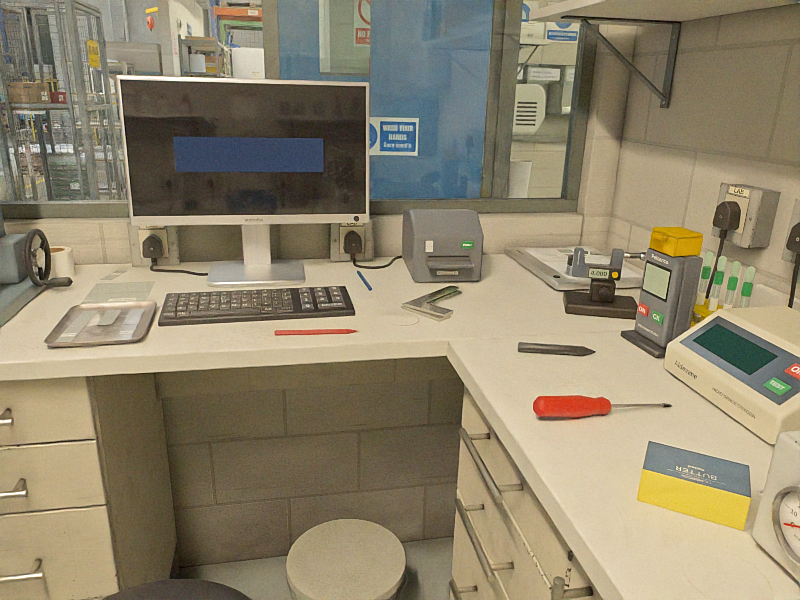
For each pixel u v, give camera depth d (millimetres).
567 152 1628
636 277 1369
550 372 940
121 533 1146
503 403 843
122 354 961
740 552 578
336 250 1489
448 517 1870
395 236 1552
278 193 1308
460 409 1754
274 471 1703
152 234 1384
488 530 971
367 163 1328
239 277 1322
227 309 1125
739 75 1178
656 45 1429
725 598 524
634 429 786
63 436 1011
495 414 826
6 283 1185
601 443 752
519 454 746
